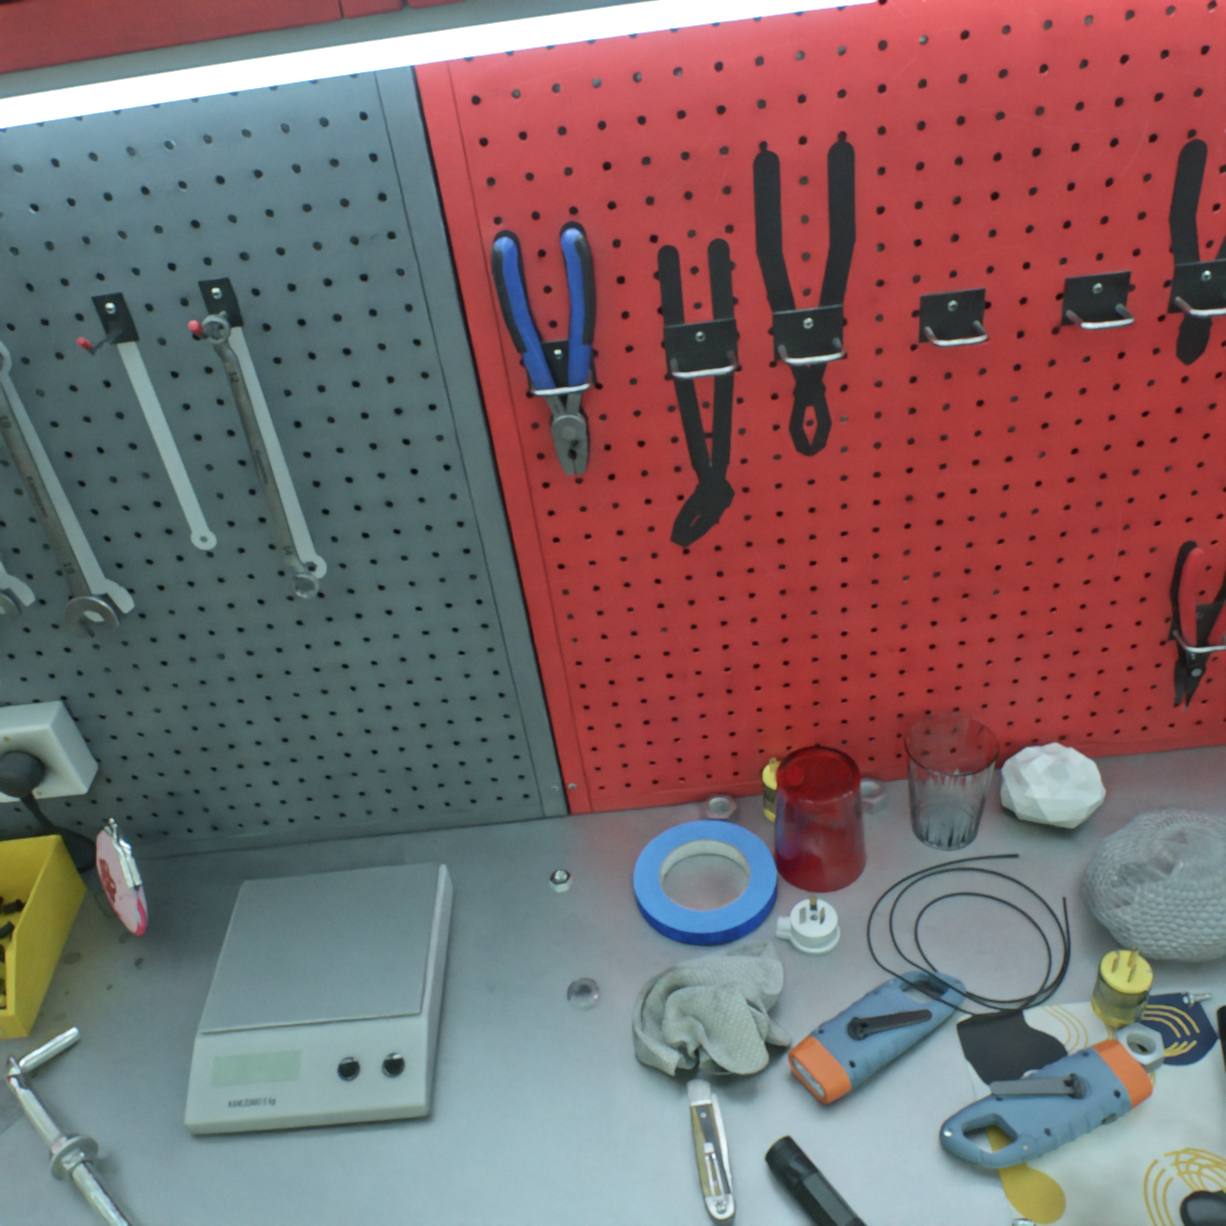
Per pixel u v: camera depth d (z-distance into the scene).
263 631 0.934
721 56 0.682
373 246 0.746
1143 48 0.684
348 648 0.948
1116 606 0.943
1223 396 0.828
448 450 0.839
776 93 0.696
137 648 0.942
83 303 0.763
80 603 0.878
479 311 0.775
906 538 0.897
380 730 1.004
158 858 1.097
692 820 1.053
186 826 1.071
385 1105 0.833
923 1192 0.754
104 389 0.801
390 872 0.987
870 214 0.742
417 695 0.980
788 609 0.936
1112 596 0.937
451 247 0.764
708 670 0.972
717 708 0.999
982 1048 0.831
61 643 0.936
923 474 0.862
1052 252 0.761
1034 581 0.925
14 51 0.430
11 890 1.066
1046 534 0.898
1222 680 0.996
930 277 0.769
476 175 0.721
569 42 0.676
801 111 0.703
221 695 0.975
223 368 0.795
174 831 1.074
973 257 0.761
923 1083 0.817
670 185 0.728
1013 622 0.950
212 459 0.838
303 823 1.072
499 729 1.007
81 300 0.762
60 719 0.963
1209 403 0.832
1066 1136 0.753
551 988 0.923
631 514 0.876
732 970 0.883
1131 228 0.752
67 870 1.040
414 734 1.008
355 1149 0.829
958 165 0.747
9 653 0.941
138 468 0.840
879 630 0.951
